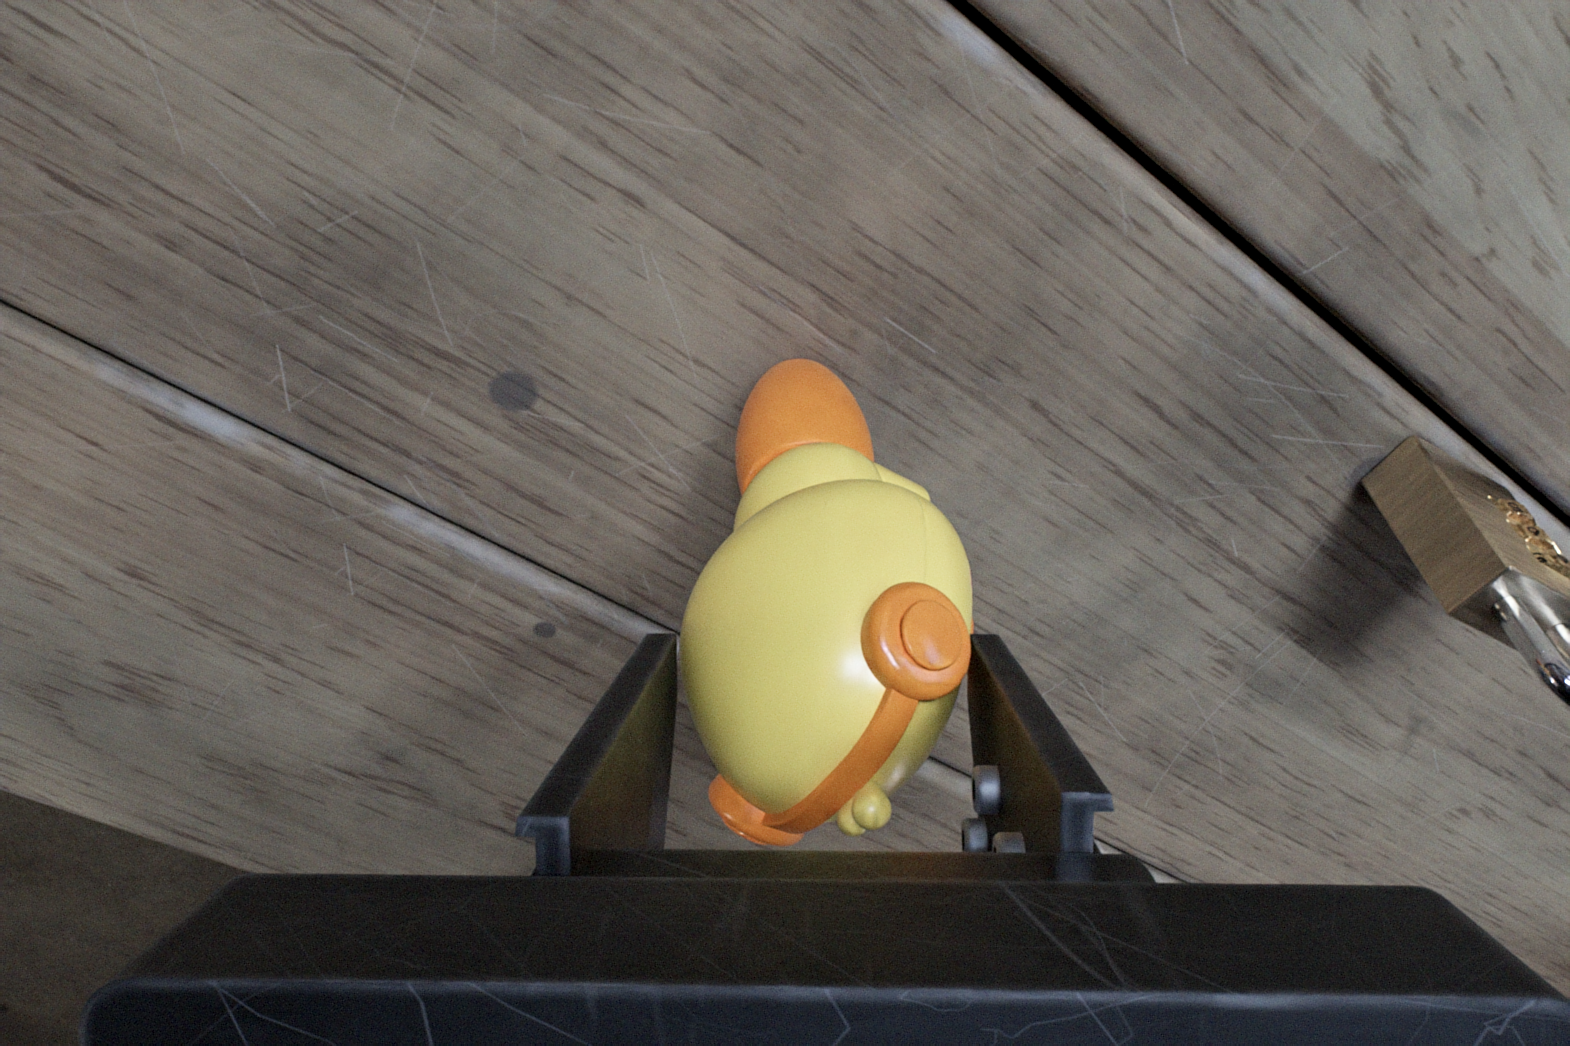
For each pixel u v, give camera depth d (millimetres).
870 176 207
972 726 179
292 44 189
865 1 189
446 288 218
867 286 221
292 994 82
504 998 81
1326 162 209
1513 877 355
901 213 212
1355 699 301
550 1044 82
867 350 230
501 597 267
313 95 195
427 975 83
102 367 227
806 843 331
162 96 194
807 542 168
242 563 258
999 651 172
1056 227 215
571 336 225
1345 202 214
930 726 164
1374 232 218
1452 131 206
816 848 332
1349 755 315
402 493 248
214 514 249
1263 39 195
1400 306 228
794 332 227
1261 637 285
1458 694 301
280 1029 82
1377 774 321
